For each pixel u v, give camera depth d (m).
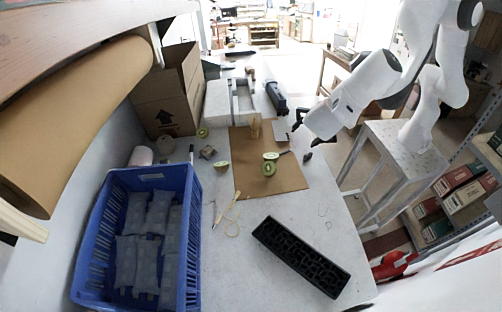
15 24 0.055
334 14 5.984
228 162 0.633
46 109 0.147
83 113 0.208
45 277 0.199
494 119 1.598
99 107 0.247
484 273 0.102
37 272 0.185
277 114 0.848
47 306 0.171
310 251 0.409
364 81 0.310
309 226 0.474
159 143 0.680
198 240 0.449
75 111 0.192
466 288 0.105
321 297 0.331
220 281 0.387
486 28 1.083
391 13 2.730
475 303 0.068
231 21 4.747
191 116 0.729
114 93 0.292
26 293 0.142
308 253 0.415
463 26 0.201
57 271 0.236
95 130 0.250
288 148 0.703
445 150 1.649
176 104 0.679
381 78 0.280
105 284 0.337
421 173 0.534
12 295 0.115
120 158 0.606
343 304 0.306
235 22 4.399
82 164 0.405
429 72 0.450
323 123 0.457
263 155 0.640
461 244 0.358
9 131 0.100
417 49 0.287
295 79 3.243
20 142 0.109
